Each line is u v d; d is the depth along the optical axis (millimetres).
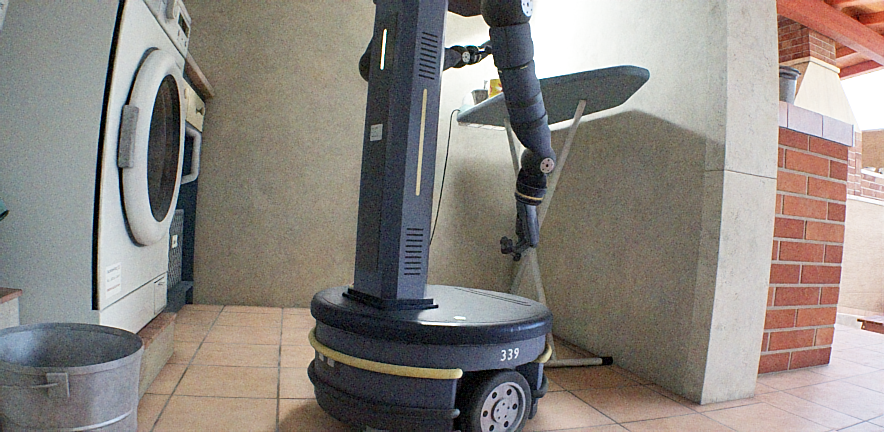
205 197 2168
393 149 1049
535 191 1091
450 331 952
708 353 1343
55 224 834
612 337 1778
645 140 1664
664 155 1571
